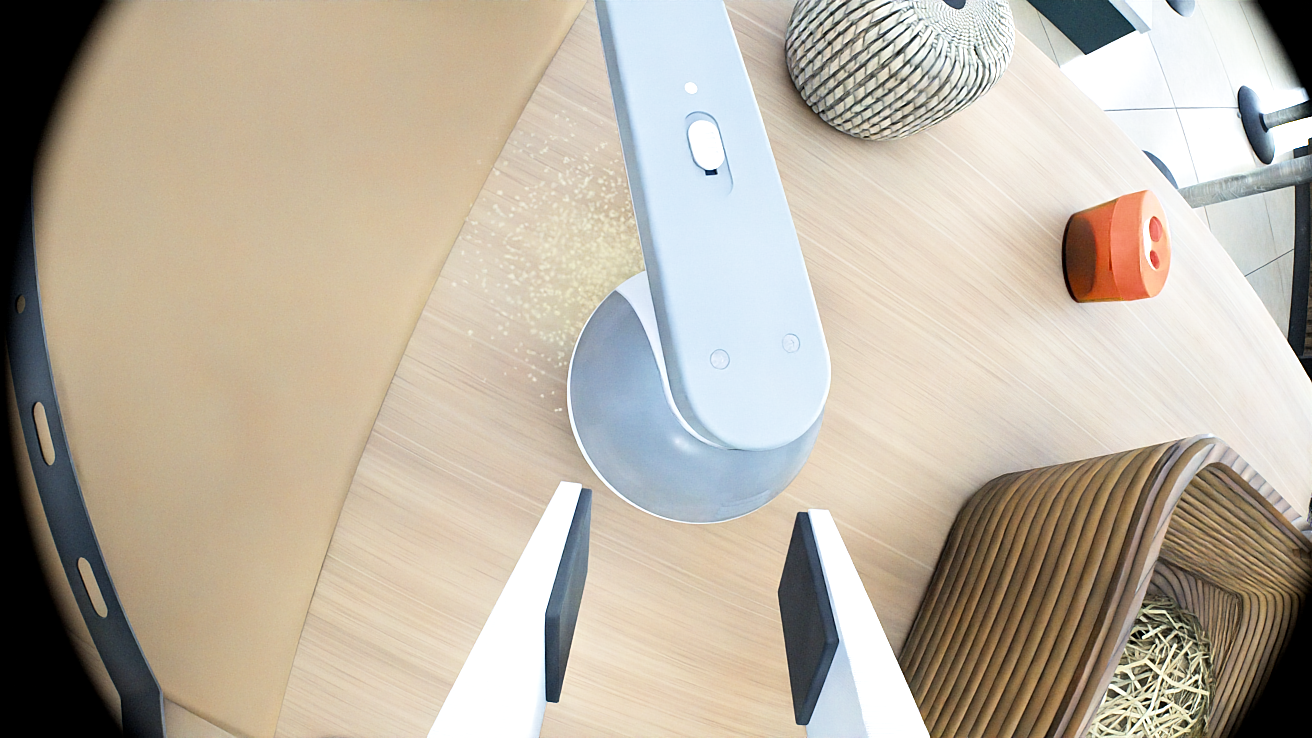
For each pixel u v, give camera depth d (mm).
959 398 267
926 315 264
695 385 147
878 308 258
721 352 149
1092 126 303
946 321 267
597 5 161
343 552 201
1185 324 319
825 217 253
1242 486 171
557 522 99
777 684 241
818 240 252
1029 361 280
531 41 225
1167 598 272
